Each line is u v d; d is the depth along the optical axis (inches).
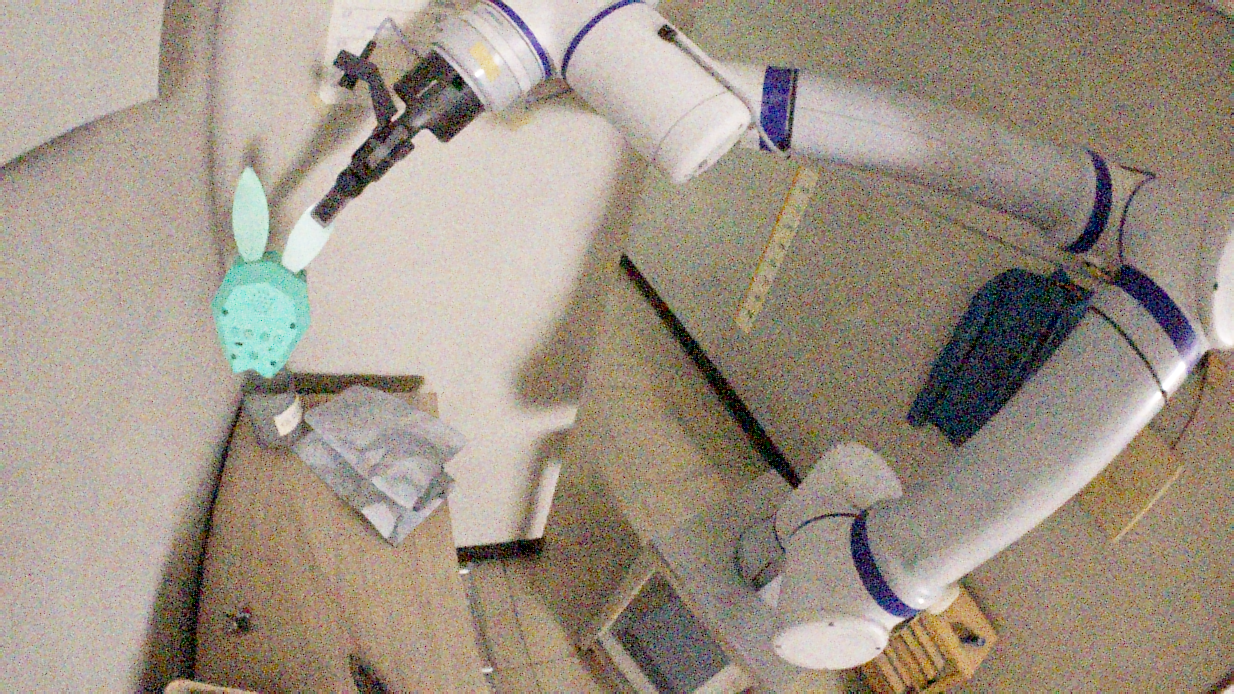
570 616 47.31
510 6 10.07
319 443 21.92
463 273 26.77
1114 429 7.91
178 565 11.18
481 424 35.71
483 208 24.59
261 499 17.57
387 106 11.10
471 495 41.38
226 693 7.76
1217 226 3.47
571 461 68.60
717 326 95.49
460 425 34.90
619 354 96.96
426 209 23.19
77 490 5.65
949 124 11.75
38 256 4.06
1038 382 11.24
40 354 4.46
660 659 36.70
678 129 11.06
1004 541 11.41
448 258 25.72
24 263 3.46
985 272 42.22
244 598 13.10
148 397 11.10
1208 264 4.06
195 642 10.34
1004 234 39.05
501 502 43.89
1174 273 5.67
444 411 33.32
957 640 33.88
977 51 36.11
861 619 15.06
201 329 16.50
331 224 12.43
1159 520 18.15
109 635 4.97
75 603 3.94
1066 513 30.18
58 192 4.46
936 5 39.19
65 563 4.12
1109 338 8.25
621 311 113.18
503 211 25.21
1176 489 16.82
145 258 10.53
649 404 85.70
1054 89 27.72
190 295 15.04
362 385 27.37
